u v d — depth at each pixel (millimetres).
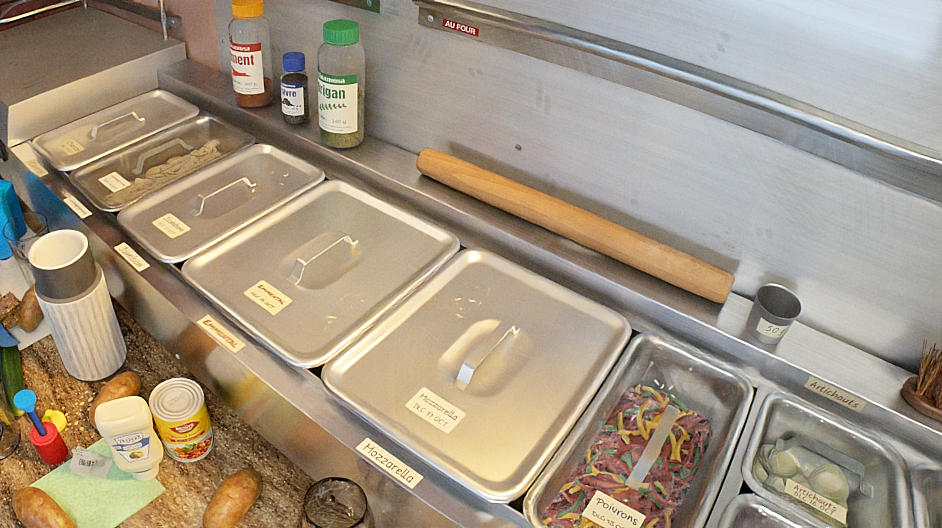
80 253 839
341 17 1043
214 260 850
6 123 1150
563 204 818
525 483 530
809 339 612
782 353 601
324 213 946
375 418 610
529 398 632
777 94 589
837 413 552
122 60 1321
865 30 495
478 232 878
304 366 679
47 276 814
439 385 656
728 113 638
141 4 1511
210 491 761
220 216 942
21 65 1324
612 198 806
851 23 503
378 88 1046
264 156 1096
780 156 613
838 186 567
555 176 861
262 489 767
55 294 831
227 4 1254
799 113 559
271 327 739
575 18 751
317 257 862
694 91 661
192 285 796
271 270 832
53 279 817
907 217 514
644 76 702
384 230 907
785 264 644
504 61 852
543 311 749
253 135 1190
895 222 525
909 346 546
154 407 773
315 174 1033
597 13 727
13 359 909
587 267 769
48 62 1332
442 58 928
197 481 774
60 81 1231
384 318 739
